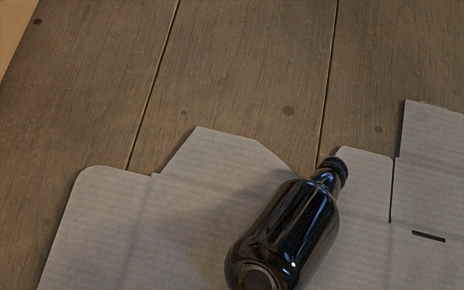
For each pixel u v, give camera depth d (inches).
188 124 32.53
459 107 32.88
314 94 33.30
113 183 30.89
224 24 35.57
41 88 33.72
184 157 31.48
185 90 33.50
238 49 34.73
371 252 29.02
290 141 31.99
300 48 34.74
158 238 29.55
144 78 33.90
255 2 36.34
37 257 29.40
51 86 33.77
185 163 31.33
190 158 31.45
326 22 35.62
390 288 28.21
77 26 35.65
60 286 28.59
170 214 30.09
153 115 32.81
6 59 15.97
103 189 30.76
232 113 32.80
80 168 31.48
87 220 30.03
